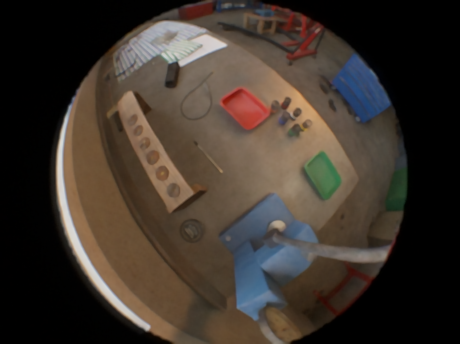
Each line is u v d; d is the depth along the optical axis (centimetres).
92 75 38.2
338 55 174.0
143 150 36.1
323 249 13.1
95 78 45.8
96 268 13.5
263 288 18.0
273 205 45.8
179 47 55.4
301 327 63.7
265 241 26.7
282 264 23.8
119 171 44.0
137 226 40.1
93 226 21.4
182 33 61.3
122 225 33.2
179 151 52.3
